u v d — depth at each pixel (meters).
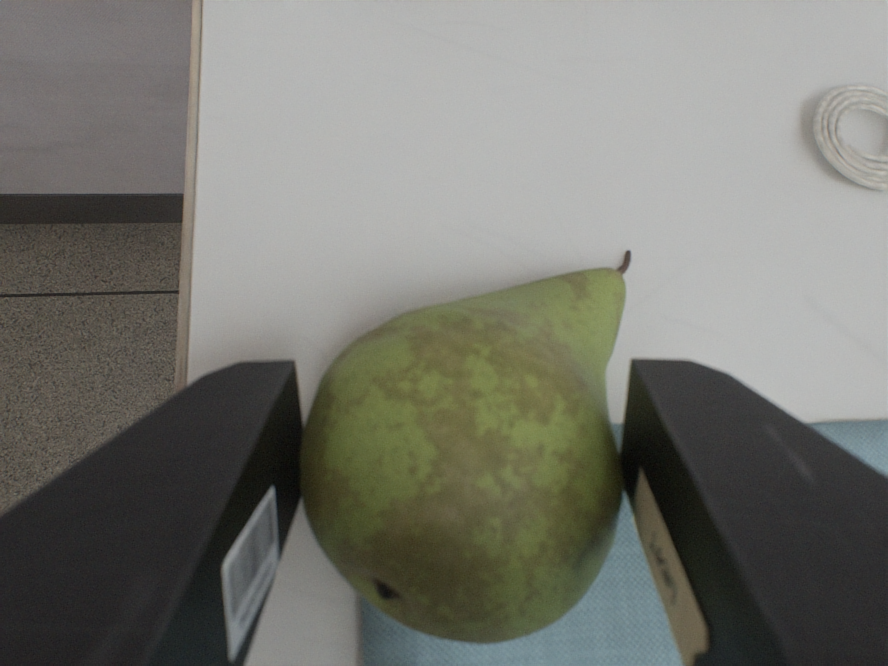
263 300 0.162
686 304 0.174
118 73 0.742
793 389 0.170
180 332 0.158
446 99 0.185
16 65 0.720
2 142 0.850
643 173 0.185
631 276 0.175
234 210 0.168
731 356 0.171
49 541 0.077
